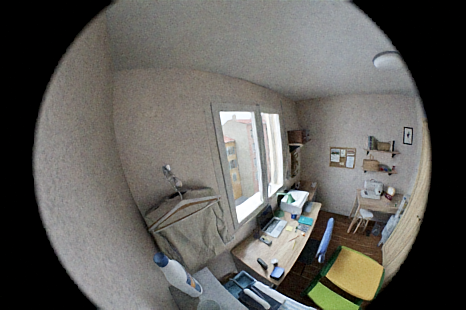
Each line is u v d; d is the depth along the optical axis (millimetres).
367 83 539
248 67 737
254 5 167
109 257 90
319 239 1367
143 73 440
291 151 1751
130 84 406
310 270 910
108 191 225
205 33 326
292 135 1607
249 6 174
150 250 345
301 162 2264
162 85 540
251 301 312
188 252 581
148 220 430
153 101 526
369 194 957
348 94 1106
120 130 424
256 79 984
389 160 730
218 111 823
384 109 632
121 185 365
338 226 1413
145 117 512
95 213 120
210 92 771
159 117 568
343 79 693
